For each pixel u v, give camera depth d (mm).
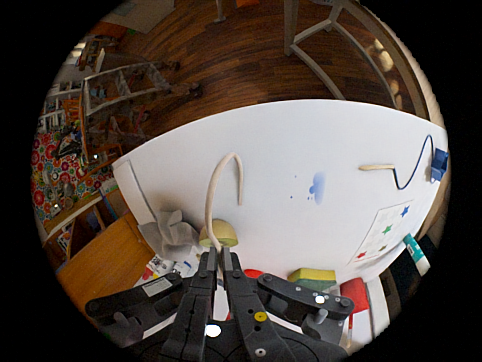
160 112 935
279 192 122
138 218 310
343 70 397
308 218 123
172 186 173
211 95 752
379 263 108
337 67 405
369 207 90
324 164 96
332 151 88
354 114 67
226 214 158
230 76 657
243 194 136
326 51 376
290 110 88
